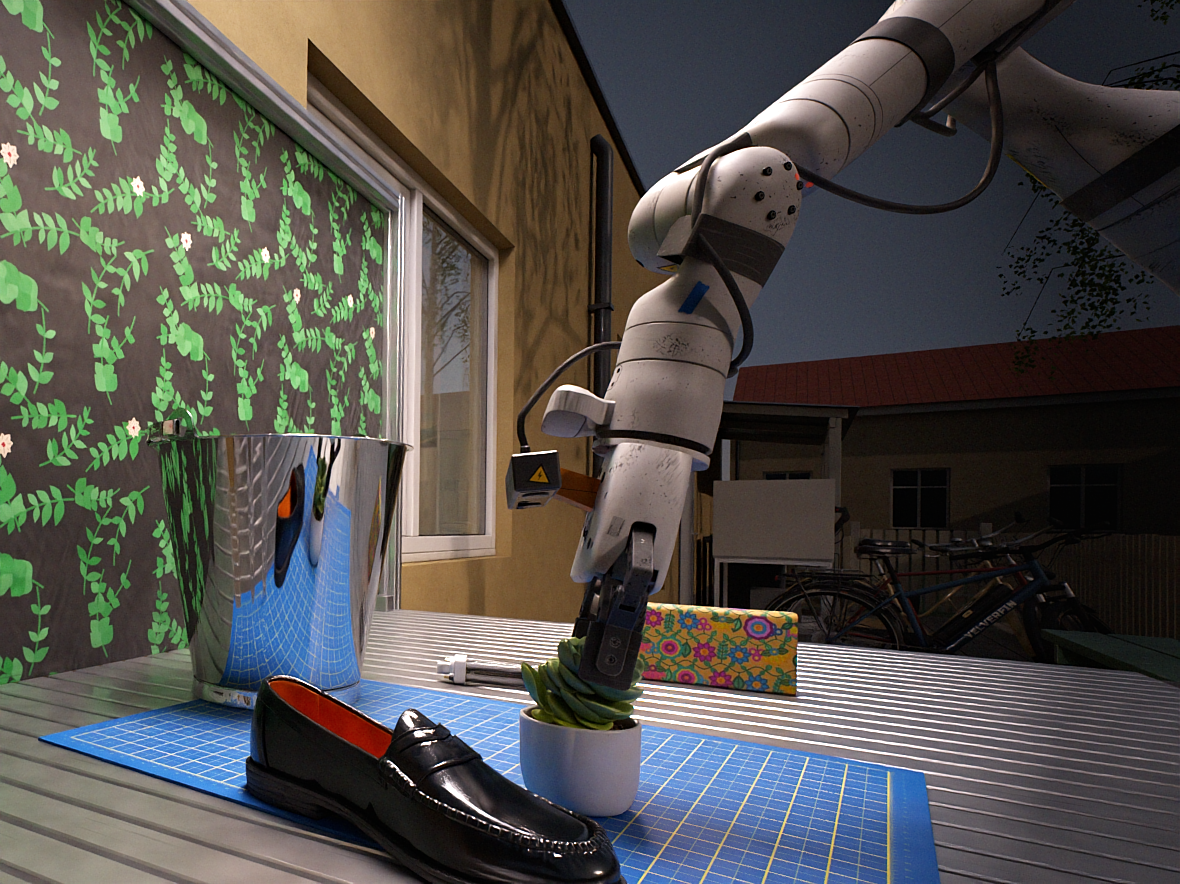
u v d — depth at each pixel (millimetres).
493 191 2800
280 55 1646
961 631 4702
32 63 978
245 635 819
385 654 1214
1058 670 1194
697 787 603
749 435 10942
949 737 784
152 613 1180
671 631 1019
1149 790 647
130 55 1127
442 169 2398
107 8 1087
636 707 882
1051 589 4542
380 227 1849
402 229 1863
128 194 1127
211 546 822
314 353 1588
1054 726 846
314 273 1585
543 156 3340
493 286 3013
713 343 530
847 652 1315
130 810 544
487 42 2728
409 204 2398
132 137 1132
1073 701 976
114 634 1112
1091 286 10188
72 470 1042
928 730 809
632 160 4865
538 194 3282
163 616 1201
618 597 502
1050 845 527
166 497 885
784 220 522
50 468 1010
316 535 795
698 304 530
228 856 471
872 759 700
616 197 4674
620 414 548
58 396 1020
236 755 667
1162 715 918
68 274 1032
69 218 1033
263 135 1422
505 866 409
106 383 1094
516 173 3025
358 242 1752
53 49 1006
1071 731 832
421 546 2442
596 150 4057
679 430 526
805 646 1368
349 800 506
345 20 1879
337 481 791
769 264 532
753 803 571
